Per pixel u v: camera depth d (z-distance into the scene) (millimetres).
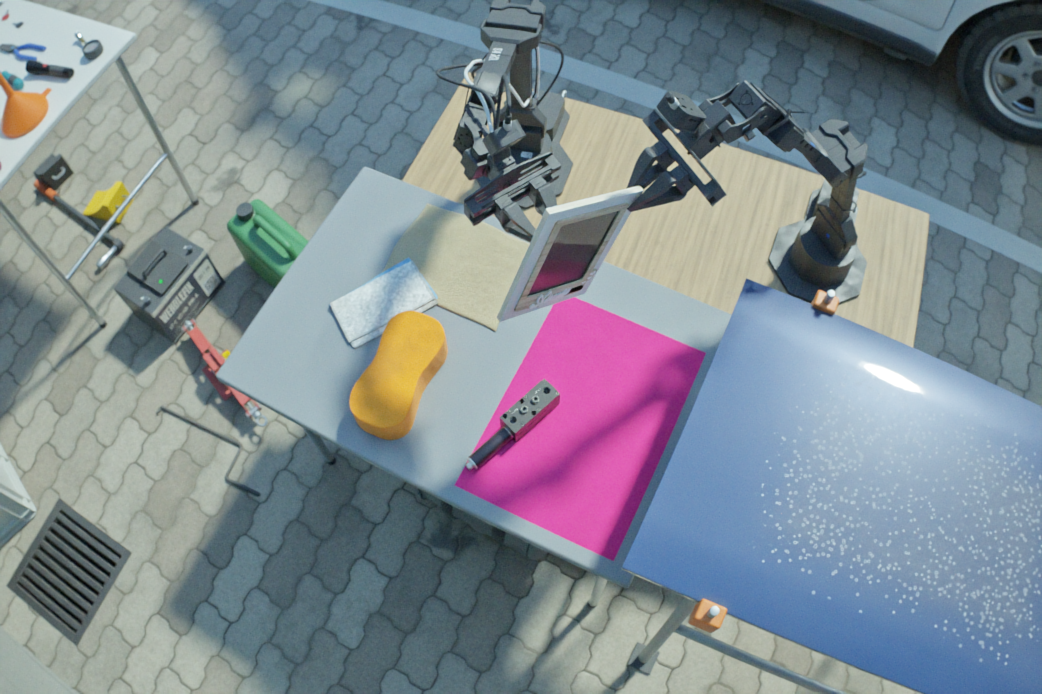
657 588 1849
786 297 1285
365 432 1398
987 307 2188
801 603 1045
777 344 1243
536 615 1826
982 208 2364
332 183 2450
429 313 1509
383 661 1778
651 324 1487
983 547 1059
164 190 2466
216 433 2051
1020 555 1050
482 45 2727
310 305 1524
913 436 1151
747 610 1047
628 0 2837
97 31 1848
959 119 2552
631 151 1758
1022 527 1071
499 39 1300
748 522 1105
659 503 1131
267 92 2657
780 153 2471
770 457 1150
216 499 1972
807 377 1210
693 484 1141
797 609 1041
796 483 1127
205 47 2794
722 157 1747
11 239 2400
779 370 1219
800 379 1209
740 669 1745
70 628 1815
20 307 2268
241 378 1452
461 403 1421
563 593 1850
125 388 2128
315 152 2514
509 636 1804
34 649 1766
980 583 1034
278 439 2051
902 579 1047
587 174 1729
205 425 2072
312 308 1520
